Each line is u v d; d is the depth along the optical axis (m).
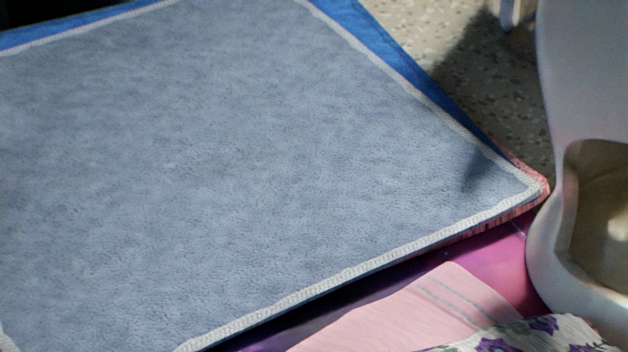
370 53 0.561
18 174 0.501
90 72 0.549
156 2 0.590
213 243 0.477
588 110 0.404
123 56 0.557
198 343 0.448
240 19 0.578
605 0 0.390
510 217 0.501
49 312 0.451
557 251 0.465
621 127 0.398
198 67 0.551
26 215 0.485
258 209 0.491
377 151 0.516
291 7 0.585
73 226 0.482
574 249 0.477
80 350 0.441
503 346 0.415
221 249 0.475
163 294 0.458
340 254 0.475
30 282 0.461
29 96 0.536
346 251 0.476
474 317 0.451
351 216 0.489
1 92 0.538
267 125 0.525
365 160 0.512
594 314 0.453
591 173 0.493
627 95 0.390
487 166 0.511
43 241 0.476
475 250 0.491
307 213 0.490
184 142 0.517
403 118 0.530
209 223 0.485
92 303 0.455
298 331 0.460
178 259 0.471
